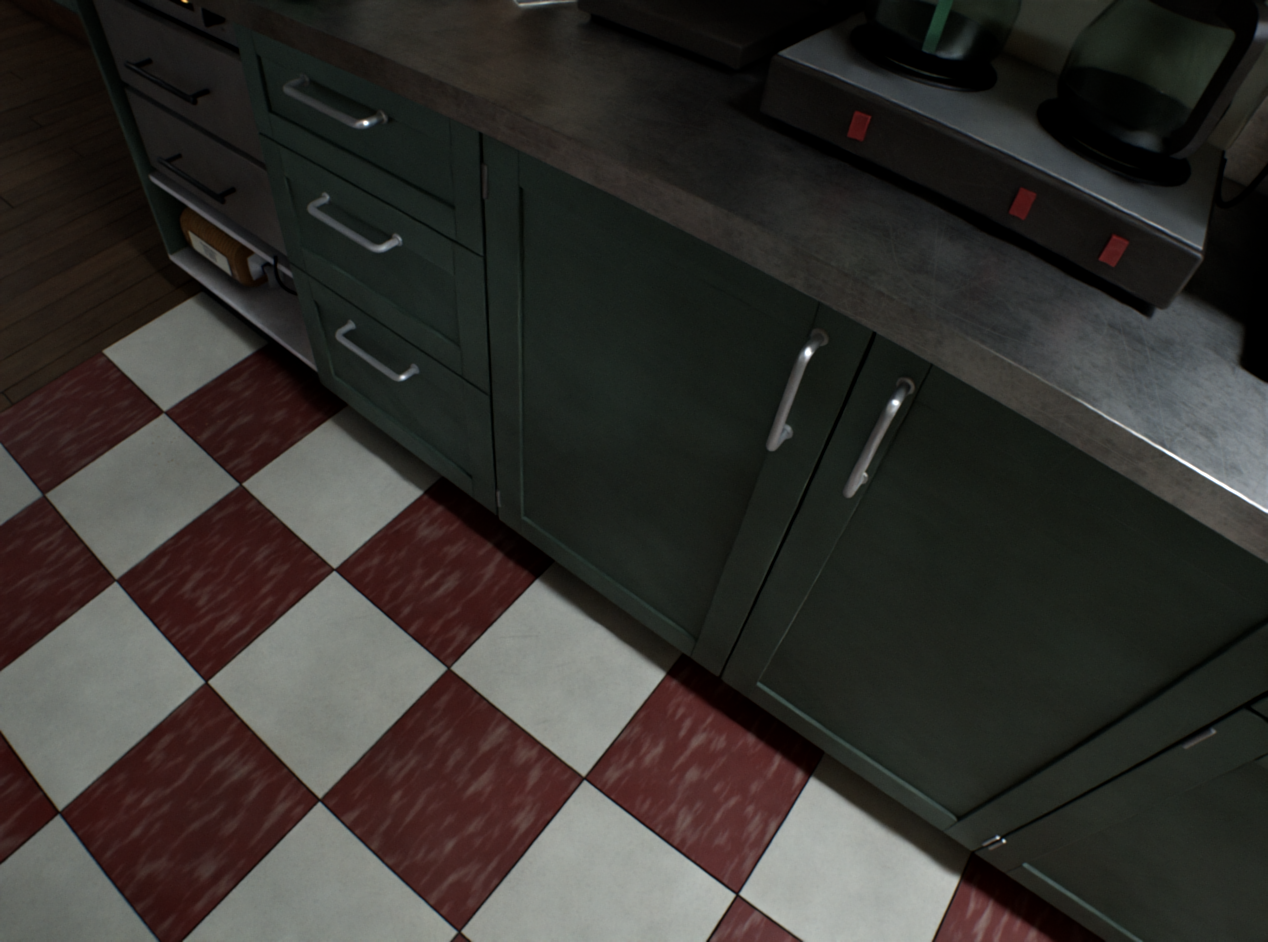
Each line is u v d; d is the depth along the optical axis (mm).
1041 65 792
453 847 1131
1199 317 653
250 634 1306
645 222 744
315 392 1678
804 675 1073
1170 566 611
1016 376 576
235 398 1642
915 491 747
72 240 1937
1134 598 653
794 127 772
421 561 1443
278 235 1333
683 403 883
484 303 993
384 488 1538
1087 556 661
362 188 1005
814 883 1151
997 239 684
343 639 1325
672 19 834
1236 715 643
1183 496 541
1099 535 640
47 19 2789
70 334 1712
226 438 1571
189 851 1069
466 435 1261
